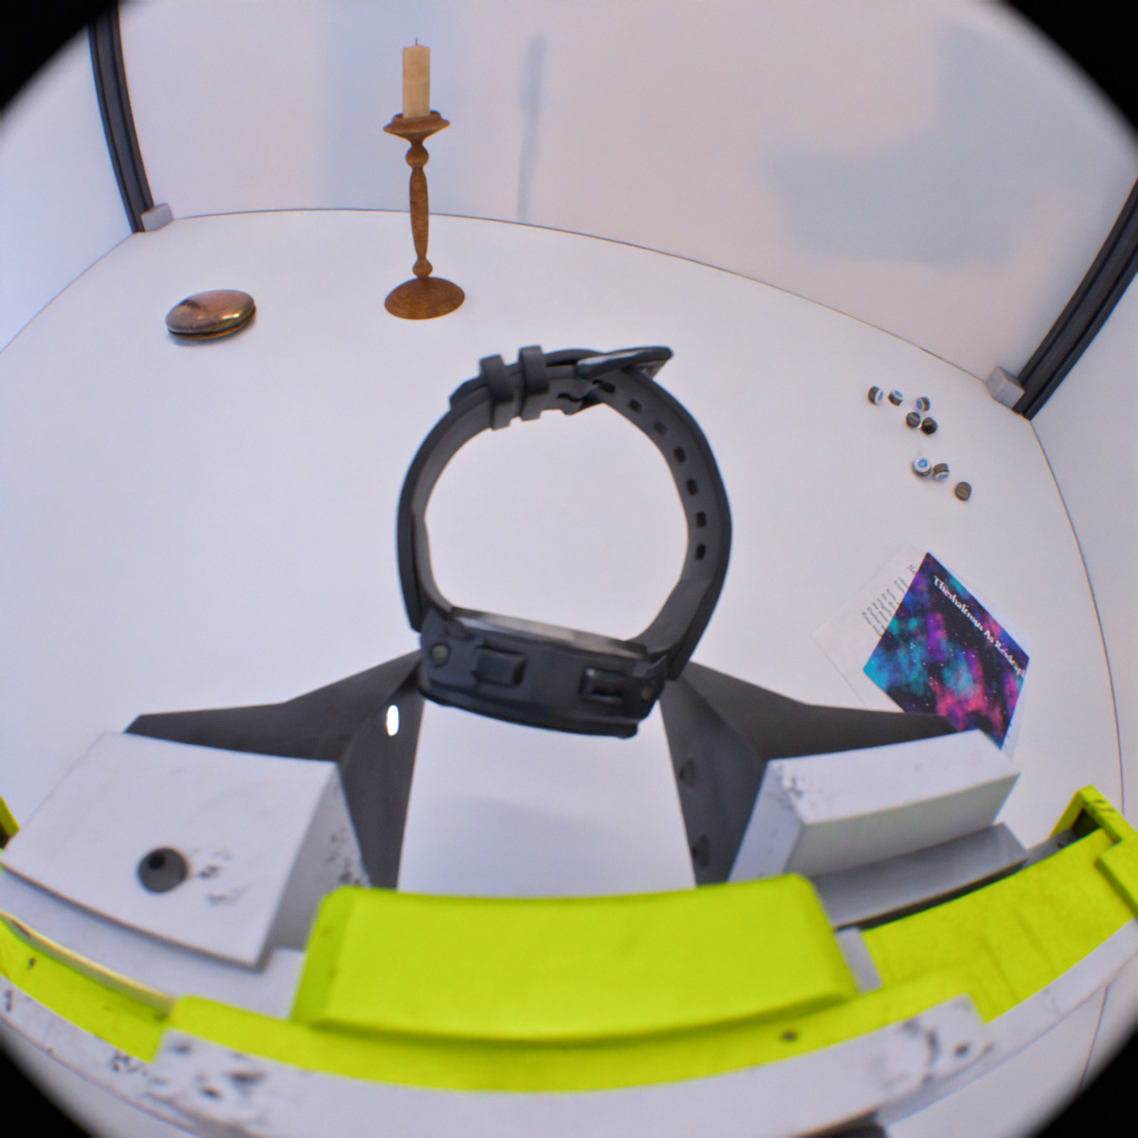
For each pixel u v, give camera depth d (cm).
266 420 27.8
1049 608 27.1
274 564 23.3
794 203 34.6
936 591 26.2
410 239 40.2
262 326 32.6
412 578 9.4
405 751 9.2
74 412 27.5
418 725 10.5
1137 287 21.2
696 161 34.1
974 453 34.0
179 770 5.1
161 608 21.4
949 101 21.1
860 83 23.4
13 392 28.6
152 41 22.6
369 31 26.7
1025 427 38.4
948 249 32.1
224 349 31.1
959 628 25.1
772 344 36.5
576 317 35.1
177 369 29.9
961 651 24.4
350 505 25.3
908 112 23.7
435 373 30.7
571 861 18.4
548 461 27.9
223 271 37.1
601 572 24.8
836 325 40.1
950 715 22.4
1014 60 14.5
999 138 21.4
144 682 19.5
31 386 28.9
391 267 37.4
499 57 28.9
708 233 39.6
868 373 36.8
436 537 24.9
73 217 33.4
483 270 37.8
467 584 23.8
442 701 9.0
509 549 24.9
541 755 20.4
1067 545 30.8
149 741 5.4
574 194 39.5
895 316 39.8
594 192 38.9
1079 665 25.1
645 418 11.4
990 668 24.0
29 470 24.6
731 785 7.1
